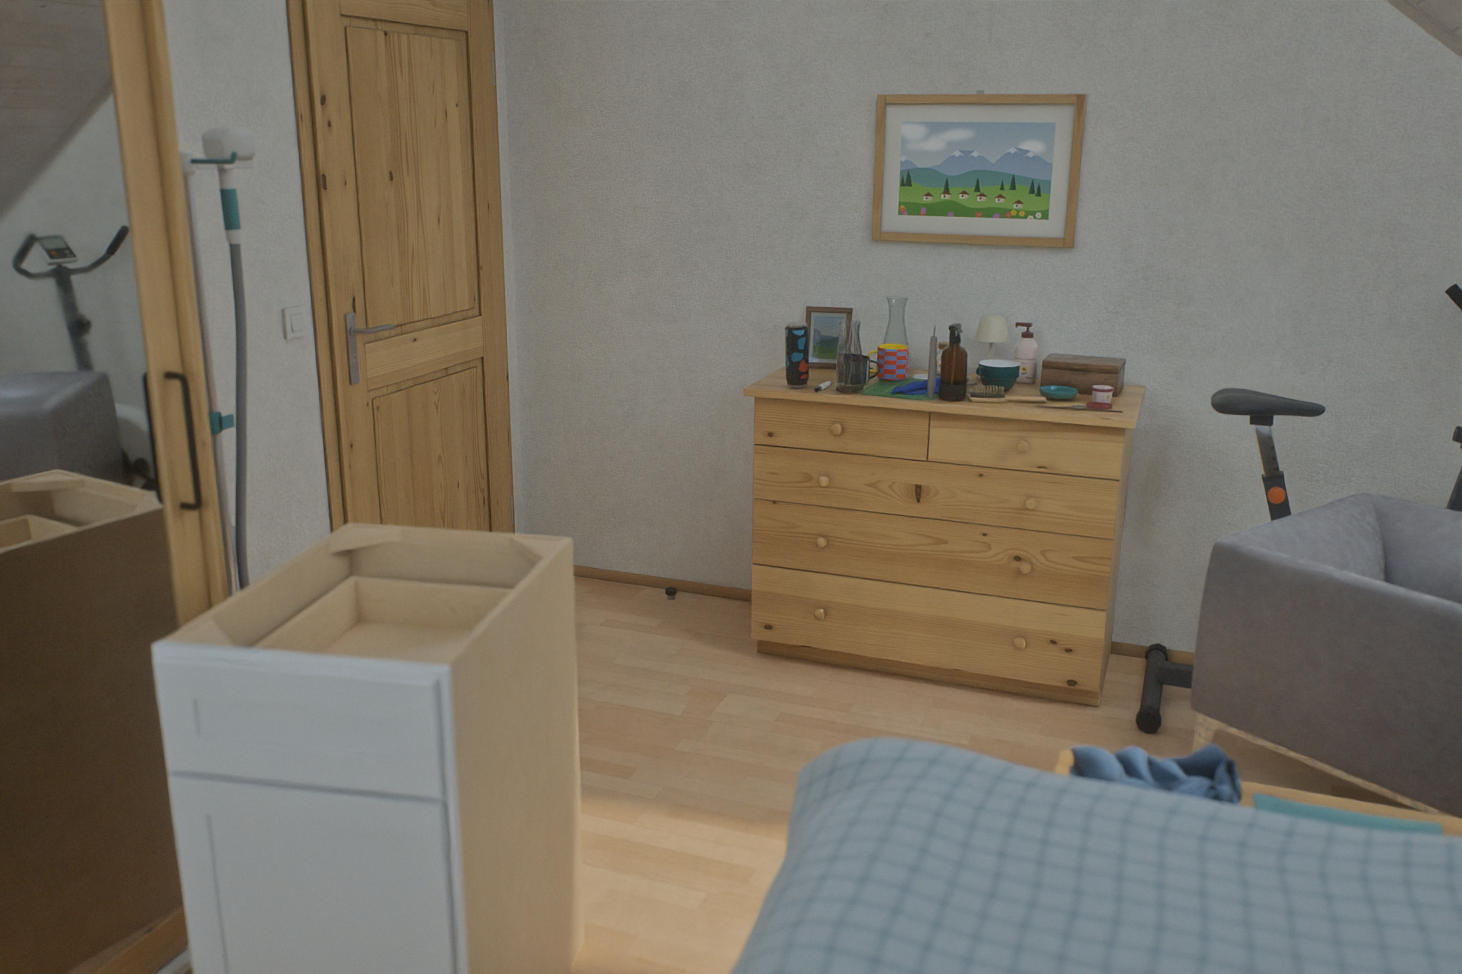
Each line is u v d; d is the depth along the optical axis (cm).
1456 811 250.8
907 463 359.5
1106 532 344.2
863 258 398.7
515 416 457.2
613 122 417.1
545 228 436.2
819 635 383.8
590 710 360.1
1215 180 356.6
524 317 448.3
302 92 331.9
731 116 402.2
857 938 145.0
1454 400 349.3
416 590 229.3
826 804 184.5
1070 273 377.3
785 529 378.7
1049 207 373.2
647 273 426.8
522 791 213.3
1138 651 398.6
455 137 398.0
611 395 443.8
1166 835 169.1
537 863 223.9
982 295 388.3
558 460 458.5
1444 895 155.2
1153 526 387.8
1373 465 361.0
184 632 188.7
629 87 412.0
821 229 401.2
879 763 185.8
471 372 421.4
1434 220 339.8
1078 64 361.6
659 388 436.3
